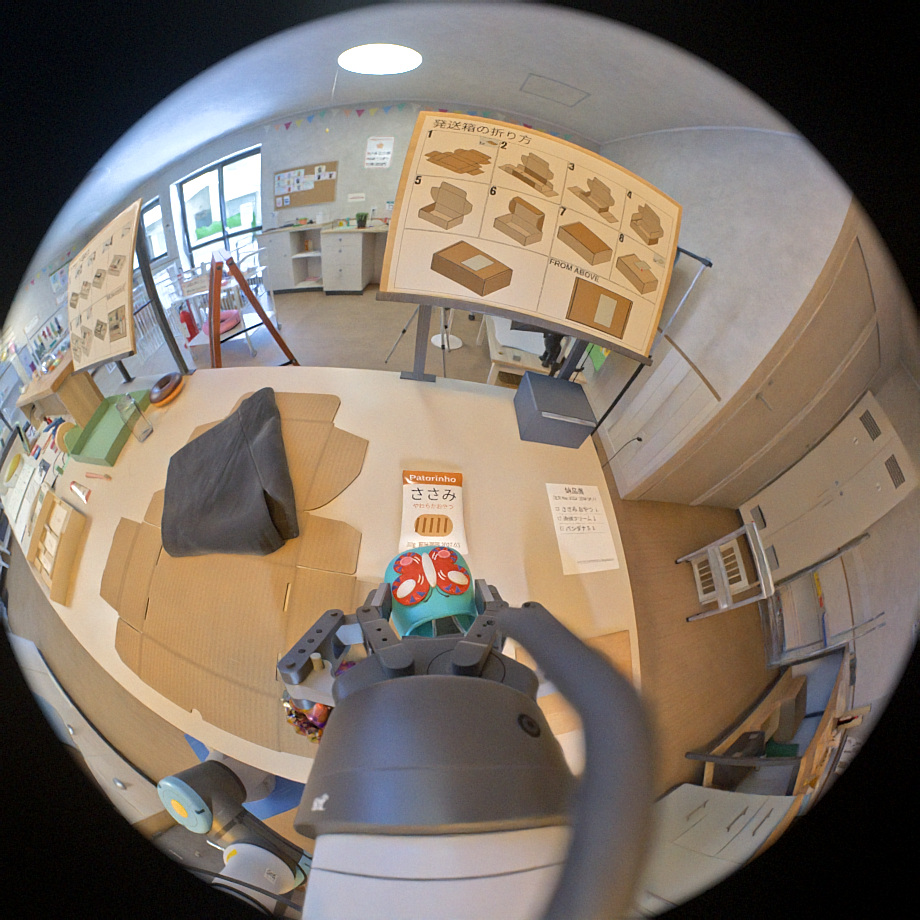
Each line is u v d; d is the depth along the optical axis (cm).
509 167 16.9
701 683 86.7
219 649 18.9
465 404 48.1
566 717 22.5
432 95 69.7
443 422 44.6
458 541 32.9
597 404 182.0
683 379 102.2
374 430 41.1
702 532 149.3
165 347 156.6
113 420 28.1
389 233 21.7
